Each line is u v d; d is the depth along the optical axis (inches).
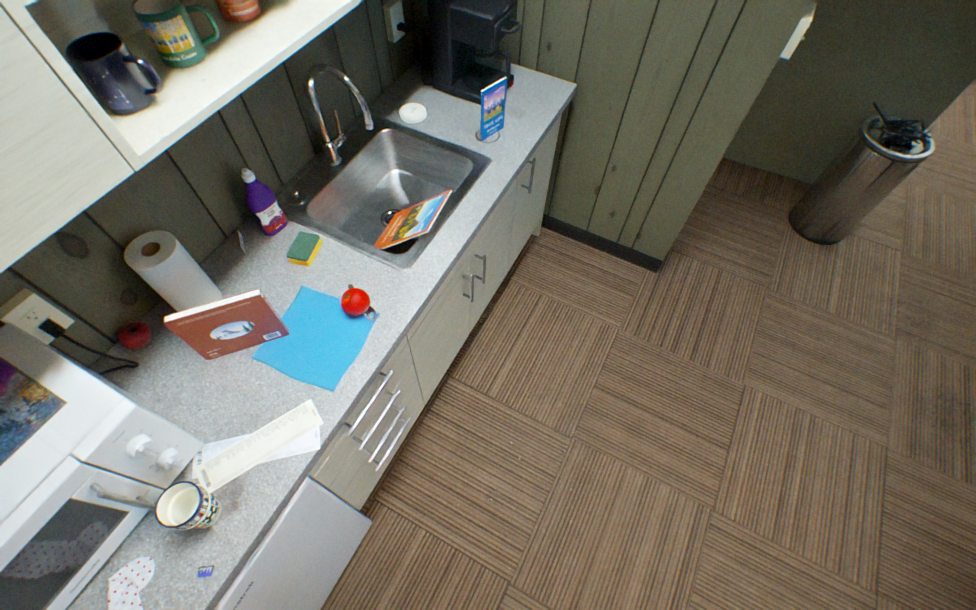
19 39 21.91
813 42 89.02
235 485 40.01
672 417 80.50
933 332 90.09
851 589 67.47
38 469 30.36
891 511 73.07
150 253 42.93
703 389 83.27
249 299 41.17
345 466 54.08
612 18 63.56
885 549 70.25
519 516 71.92
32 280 38.04
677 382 83.91
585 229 97.07
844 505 73.43
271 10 38.24
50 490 29.77
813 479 75.43
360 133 63.97
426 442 77.65
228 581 36.89
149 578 36.26
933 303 93.60
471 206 57.31
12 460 30.63
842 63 89.62
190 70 33.76
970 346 88.60
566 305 92.11
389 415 60.77
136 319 48.09
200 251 51.72
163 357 46.16
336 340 47.31
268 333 46.06
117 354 46.26
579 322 90.13
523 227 85.04
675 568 68.54
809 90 95.53
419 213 59.67
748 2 55.07
